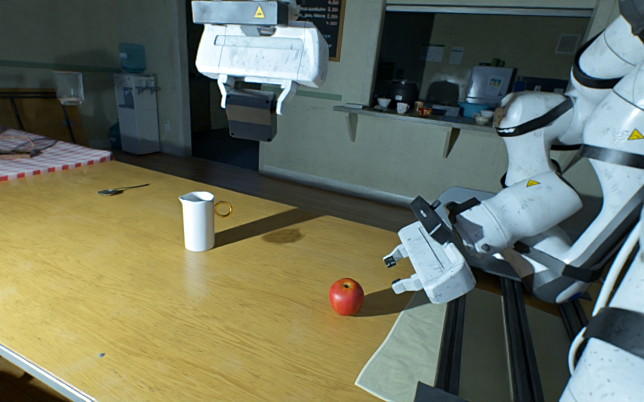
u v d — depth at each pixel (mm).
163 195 1080
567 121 693
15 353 473
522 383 473
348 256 826
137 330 535
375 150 3287
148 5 3826
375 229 994
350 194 3515
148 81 3974
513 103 703
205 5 420
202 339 530
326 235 924
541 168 732
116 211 935
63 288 611
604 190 468
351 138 3258
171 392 440
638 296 221
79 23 3729
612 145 446
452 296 495
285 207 1087
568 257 511
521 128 702
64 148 1444
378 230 990
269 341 540
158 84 4109
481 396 480
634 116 422
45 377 450
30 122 3436
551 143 718
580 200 507
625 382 194
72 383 438
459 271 484
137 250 757
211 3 416
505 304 681
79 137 3868
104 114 4218
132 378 454
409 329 597
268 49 465
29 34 3343
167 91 4086
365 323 603
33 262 676
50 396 1163
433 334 591
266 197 3207
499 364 541
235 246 817
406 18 8494
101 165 1308
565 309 666
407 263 823
